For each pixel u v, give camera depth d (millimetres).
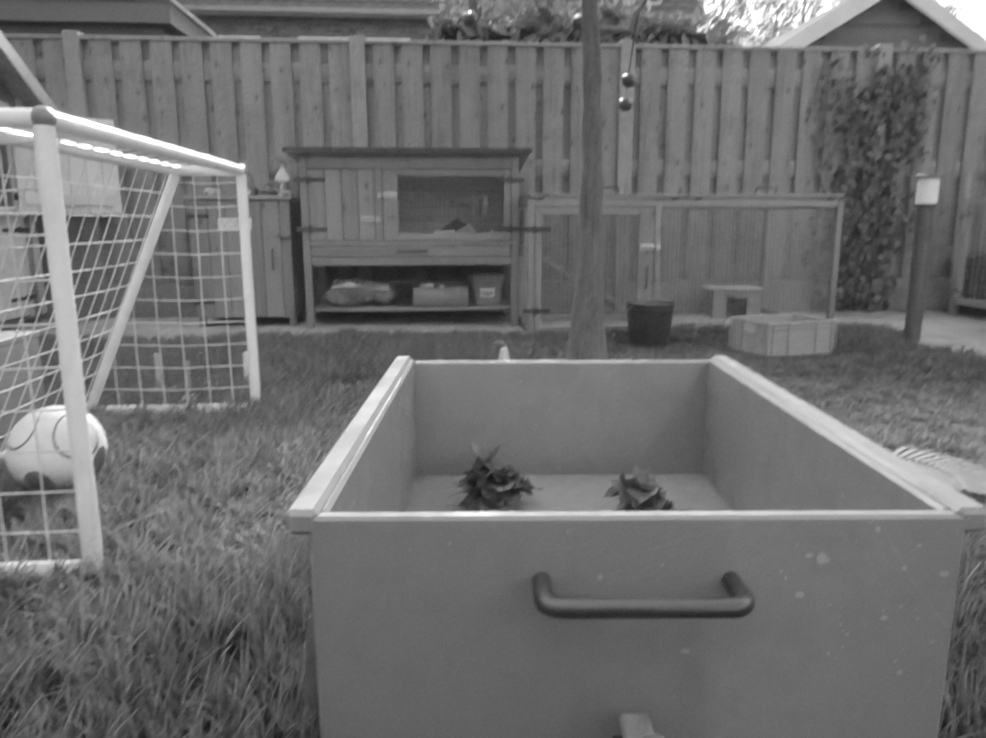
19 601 1255
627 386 1153
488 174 4417
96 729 873
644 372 1148
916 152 5275
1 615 1152
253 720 842
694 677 559
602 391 1154
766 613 549
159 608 1179
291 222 4537
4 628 1062
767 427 895
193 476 1801
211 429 2310
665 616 498
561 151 5091
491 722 566
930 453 1939
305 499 554
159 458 1861
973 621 1138
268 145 4972
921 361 3262
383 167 4365
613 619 549
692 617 499
